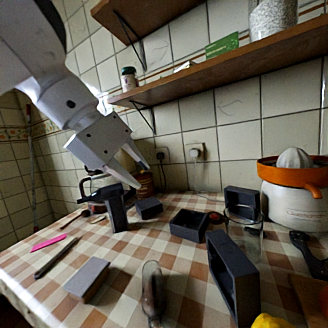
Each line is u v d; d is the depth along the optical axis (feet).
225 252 0.680
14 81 0.494
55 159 3.805
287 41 0.951
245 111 1.638
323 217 0.979
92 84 2.616
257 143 1.652
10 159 3.792
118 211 1.401
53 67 0.624
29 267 1.136
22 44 0.432
